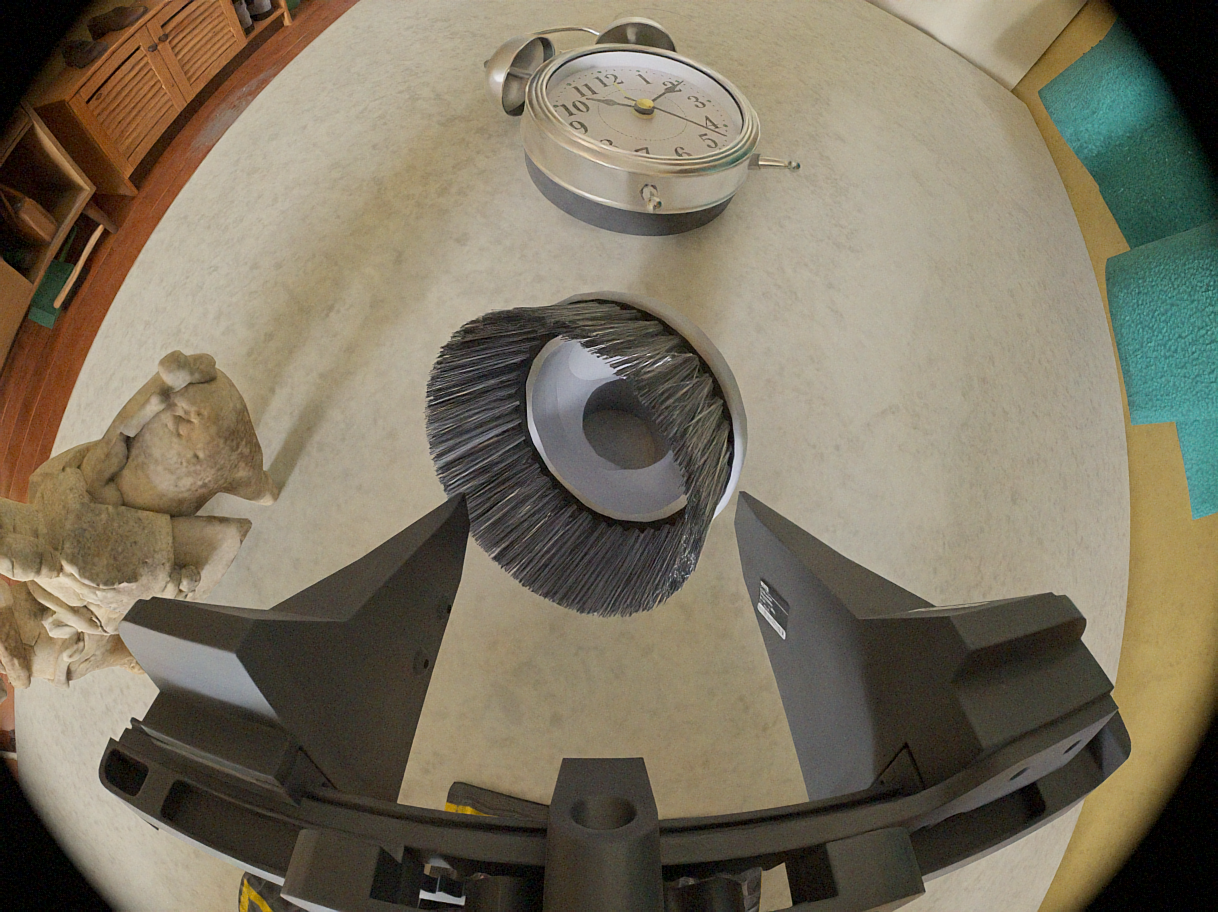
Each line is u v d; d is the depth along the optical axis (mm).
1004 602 51
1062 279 273
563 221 216
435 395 119
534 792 155
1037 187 307
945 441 214
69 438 158
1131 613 212
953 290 242
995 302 247
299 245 198
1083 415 239
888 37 335
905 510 201
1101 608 205
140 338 176
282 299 190
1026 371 237
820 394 209
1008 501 211
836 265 231
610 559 128
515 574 127
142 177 1034
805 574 87
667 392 86
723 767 165
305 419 179
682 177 177
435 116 227
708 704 171
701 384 101
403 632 89
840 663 74
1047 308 258
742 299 216
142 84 804
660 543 125
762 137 250
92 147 766
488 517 133
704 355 106
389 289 197
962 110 316
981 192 279
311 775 55
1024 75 383
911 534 199
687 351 107
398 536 100
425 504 178
